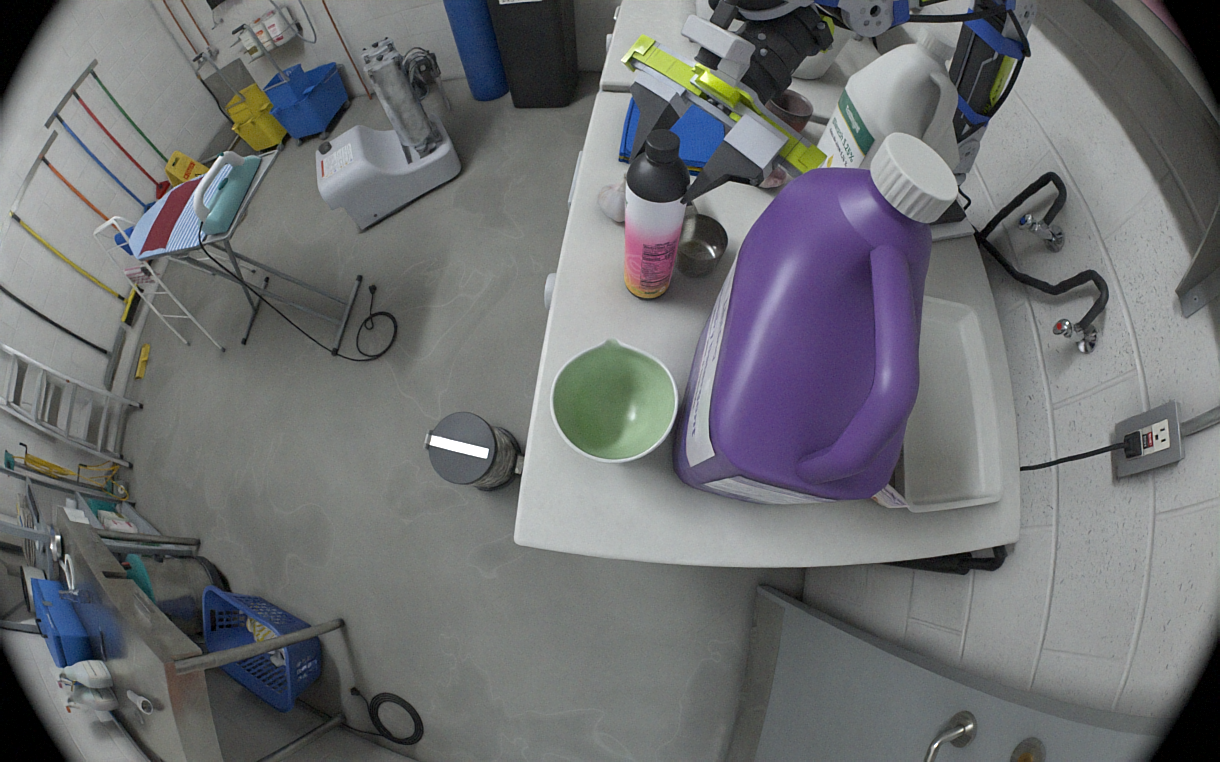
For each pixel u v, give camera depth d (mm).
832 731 534
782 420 206
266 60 1619
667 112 280
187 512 1267
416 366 1485
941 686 329
